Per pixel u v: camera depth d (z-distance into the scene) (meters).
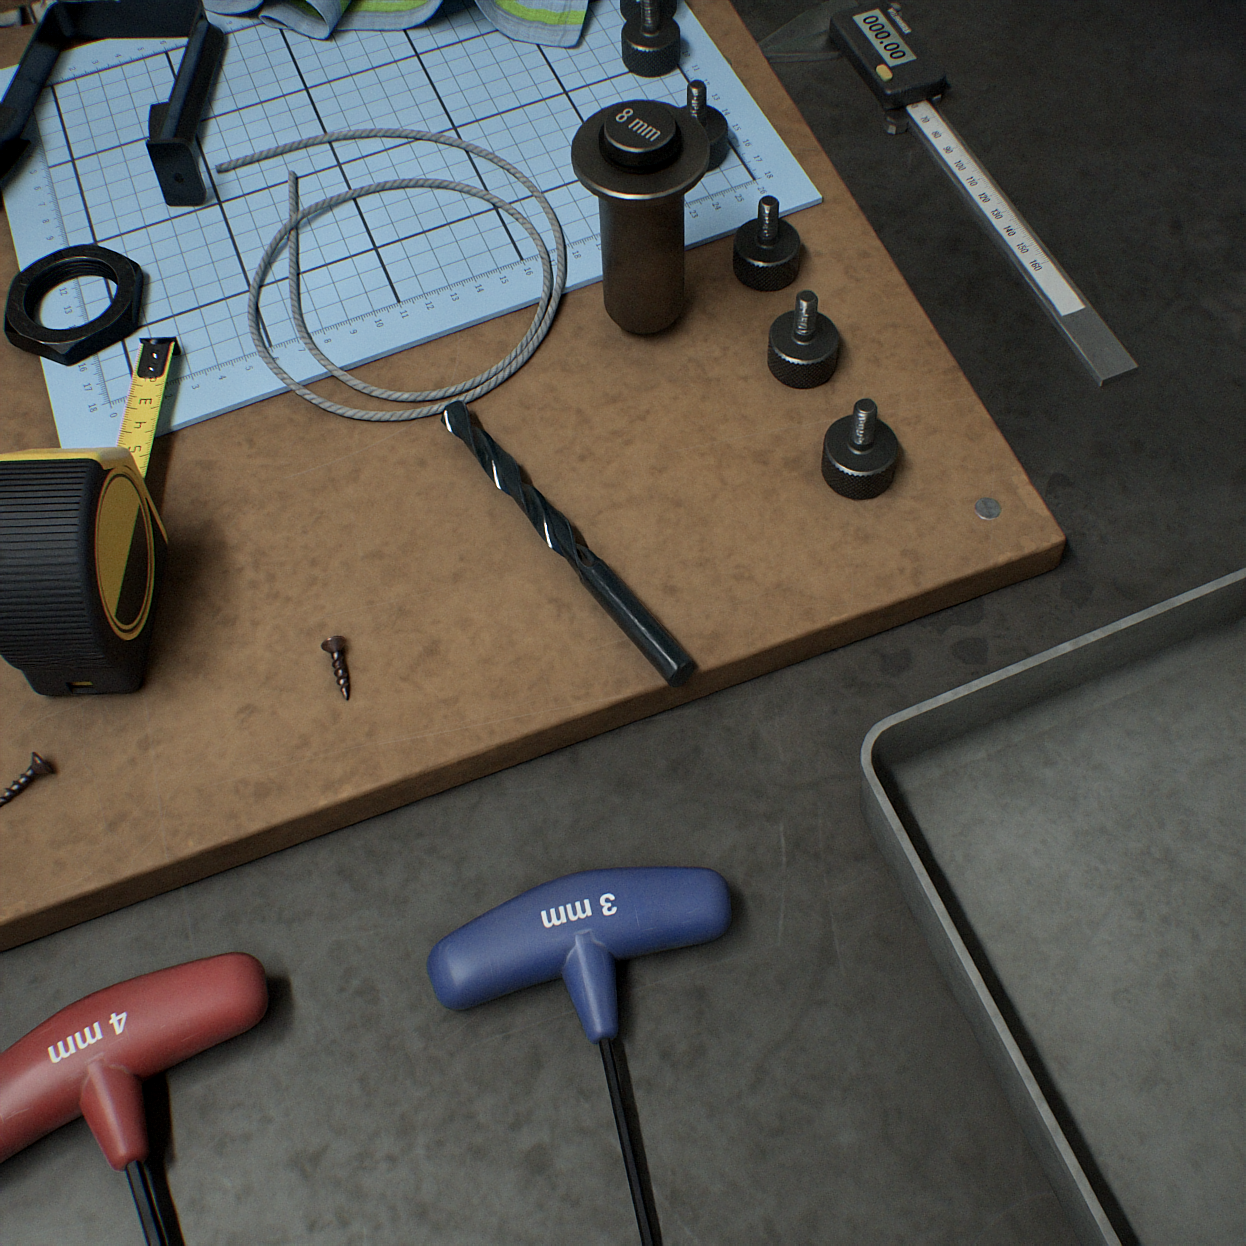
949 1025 0.400
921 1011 0.403
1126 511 0.496
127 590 0.436
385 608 0.462
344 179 0.571
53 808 0.426
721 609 0.458
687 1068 0.396
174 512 0.485
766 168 0.568
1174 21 0.645
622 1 0.617
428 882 0.428
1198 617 0.450
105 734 0.439
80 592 0.405
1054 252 0.566
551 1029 0.403
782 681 0.462
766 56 0.633
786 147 0.575
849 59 0.626
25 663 0.423
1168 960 0.408
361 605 0.463
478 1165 0.383
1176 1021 0.399
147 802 0.426
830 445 0.477
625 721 0.452
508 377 0.515
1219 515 0.494
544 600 0.462
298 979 0.412
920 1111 0.388
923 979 0.408
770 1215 0.375
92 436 0.501
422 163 0.575
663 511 0.480
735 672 0.455
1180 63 0.628
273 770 0.431
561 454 0.495
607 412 0.505
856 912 0.419
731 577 0.465
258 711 0.442
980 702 0.431
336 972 0.413
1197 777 0.439
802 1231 0.372
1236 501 0.497
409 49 0.616
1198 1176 0.376
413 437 0.501
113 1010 0.386
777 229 0.527
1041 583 0.481
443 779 0.437
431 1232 0.374
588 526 0.478
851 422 0.483
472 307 0.530
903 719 0.419
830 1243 0.370
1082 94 0.619
